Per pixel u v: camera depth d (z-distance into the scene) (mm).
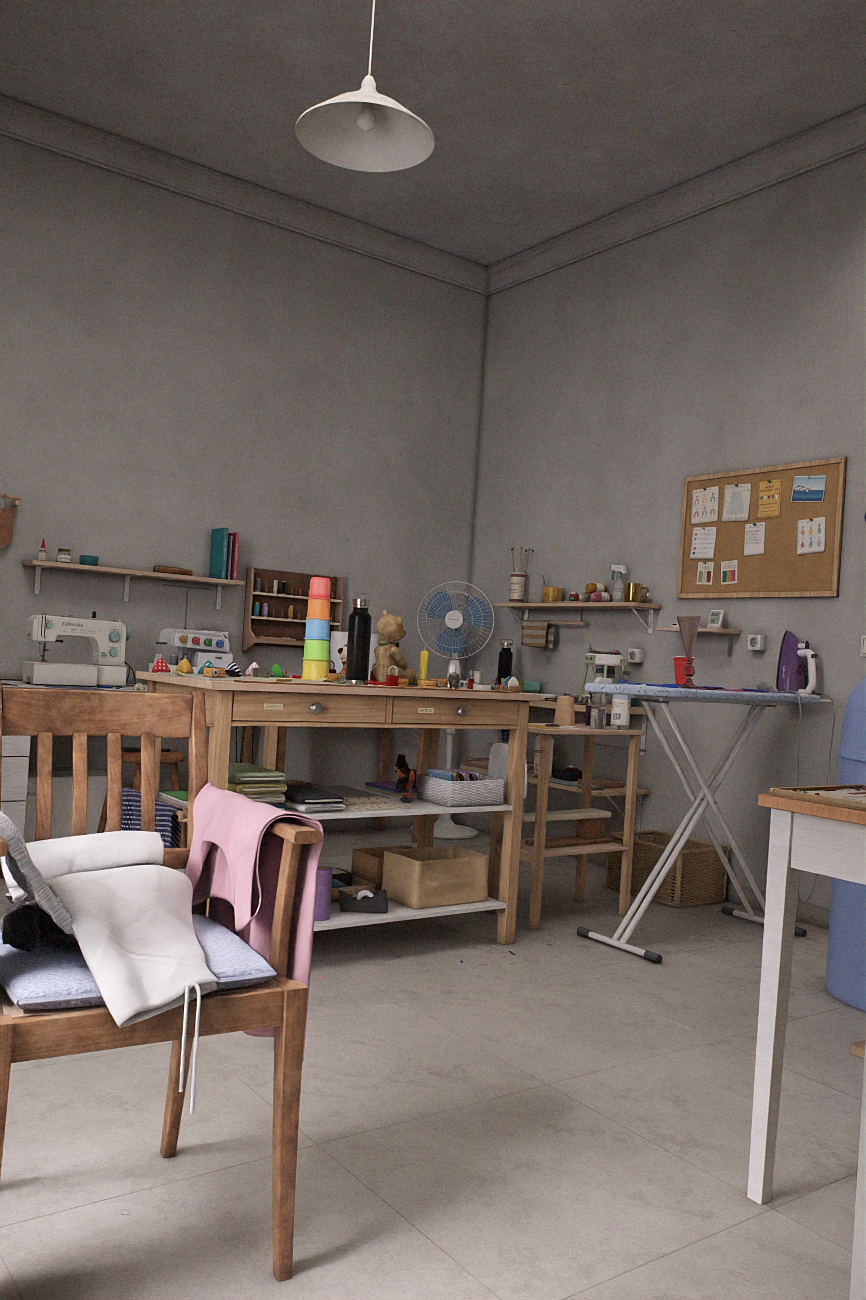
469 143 4448
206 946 1629
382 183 4879
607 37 3638
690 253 4738
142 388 4771
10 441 4439
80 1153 1897
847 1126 2219
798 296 4258
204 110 4312
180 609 4917
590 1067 2456
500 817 3899
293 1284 1547
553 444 5426
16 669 4486
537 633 5246
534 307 5608
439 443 5778
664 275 4860
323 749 5406
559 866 4878
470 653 5903
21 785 3949
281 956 1640
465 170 4696
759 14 3459
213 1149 1943
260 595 5153
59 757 4607
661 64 3780
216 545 4924
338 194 5026
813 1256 1710
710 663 4523
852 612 3986
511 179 4756
